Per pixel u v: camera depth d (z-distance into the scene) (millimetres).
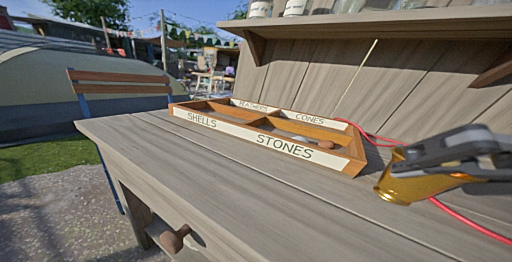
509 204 232
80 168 1111
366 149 370
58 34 6024
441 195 234
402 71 422
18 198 842
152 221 614
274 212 171
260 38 541
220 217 158
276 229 153
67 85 1485
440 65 384
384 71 441
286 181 224
